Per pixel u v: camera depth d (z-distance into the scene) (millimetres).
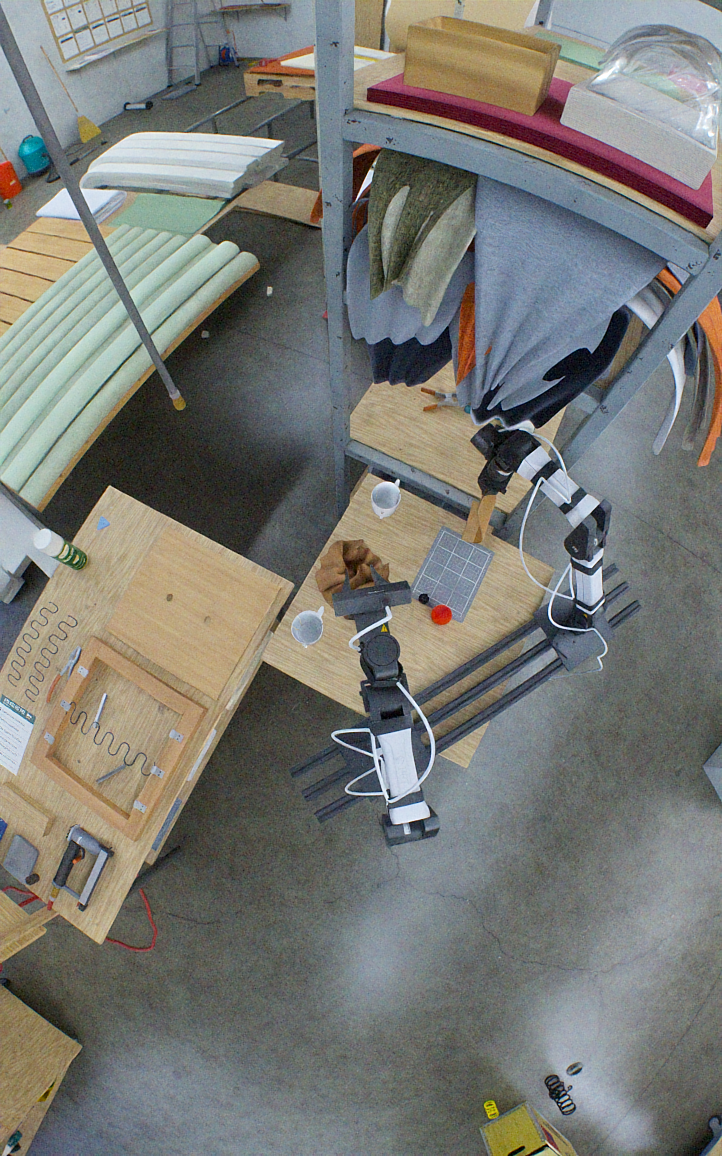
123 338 1417
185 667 1221
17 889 1733
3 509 1983
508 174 443
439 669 1240
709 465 2321
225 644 1237
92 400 1402
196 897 1787
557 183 422
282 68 2166
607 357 657
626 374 652
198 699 1214
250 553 2146
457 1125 1477
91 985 1644
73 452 1377
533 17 890
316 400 2343
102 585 1282
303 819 1883
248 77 2279
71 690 1171
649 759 1941
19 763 1154
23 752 1163
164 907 1769
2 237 2869
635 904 1773
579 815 1886
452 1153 1419
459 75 384
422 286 668
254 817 1880
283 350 2425
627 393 686
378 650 717
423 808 723
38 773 1151
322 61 364
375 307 766
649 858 1827
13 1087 1001
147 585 1271
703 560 2177
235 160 1892
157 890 1787
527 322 631
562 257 523
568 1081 1529
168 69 3450
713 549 2194
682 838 1844
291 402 2339
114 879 1090
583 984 1680
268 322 2479
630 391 678
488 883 1819
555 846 1854
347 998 1684
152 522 1327
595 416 779
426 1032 1637
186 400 2345
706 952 1683
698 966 1665
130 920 1745
